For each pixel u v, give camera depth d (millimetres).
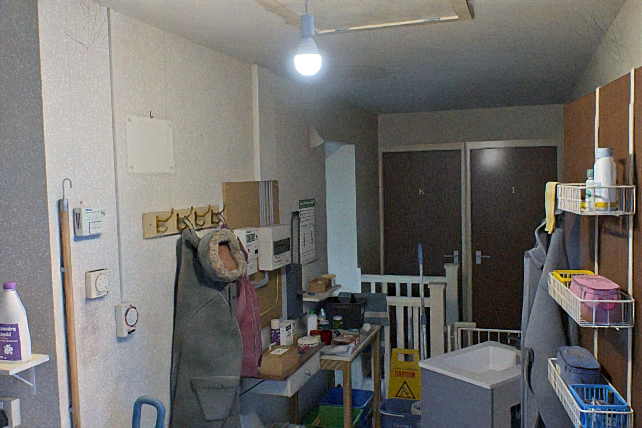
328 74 3461
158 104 2308
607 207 1345
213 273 2231
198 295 2309
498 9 2174
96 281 1918
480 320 5660
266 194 3229
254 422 3115
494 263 5582
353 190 5024
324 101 4244
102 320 1994
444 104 5095
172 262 2396
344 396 3406
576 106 1894
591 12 2242
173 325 2400
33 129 1766
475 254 5633
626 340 1426
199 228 2563
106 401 2009
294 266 3517
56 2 1800
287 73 3392
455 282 4791
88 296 1911
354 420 3597
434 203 5725
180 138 2456
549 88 4272
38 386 1828
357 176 5078
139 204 2191
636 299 1351
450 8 2124
